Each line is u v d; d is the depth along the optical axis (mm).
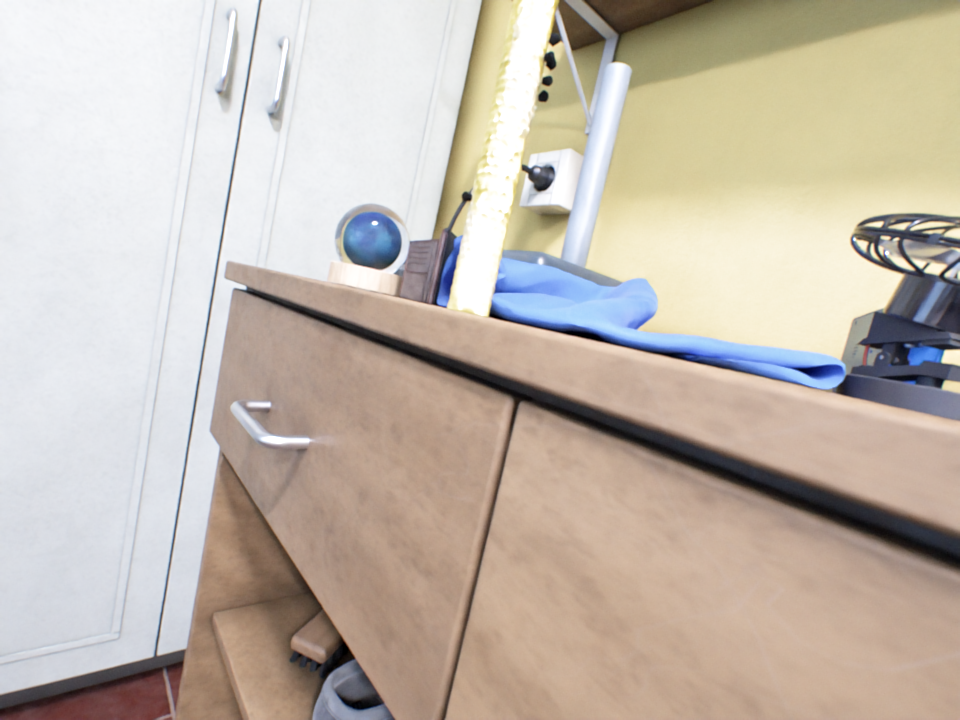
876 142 458
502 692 183
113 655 772
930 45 435
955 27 423
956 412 211
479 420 208
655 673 140
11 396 628
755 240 531
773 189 522
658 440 166
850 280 463
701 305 569
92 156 627
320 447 326
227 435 501
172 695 841
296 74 751
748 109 550
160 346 718
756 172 537
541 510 178
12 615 679
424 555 228
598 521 159
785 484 136
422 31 865
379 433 270
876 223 452
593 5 648
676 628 136
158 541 776
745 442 122
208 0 664
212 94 692
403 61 855
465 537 207
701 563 133
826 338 473
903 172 441
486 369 200
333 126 805
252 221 761
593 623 157
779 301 507
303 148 784
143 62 638
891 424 101
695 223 584
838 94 485
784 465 115
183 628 831
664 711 137
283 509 365
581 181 489
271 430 402
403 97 870
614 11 650
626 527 151
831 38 495
